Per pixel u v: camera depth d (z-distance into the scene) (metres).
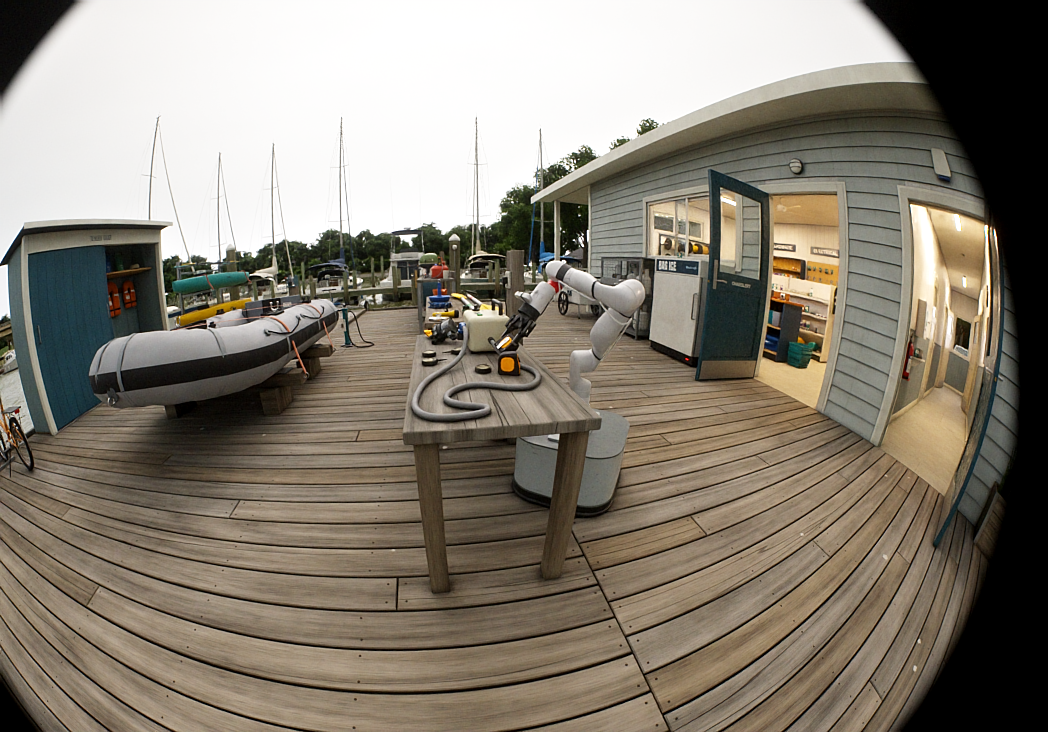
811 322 4.010
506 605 0.932
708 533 1.104
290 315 2.463
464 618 0.888
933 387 2.209
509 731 0.543
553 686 0.649
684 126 2.608
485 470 1.675
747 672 0.506
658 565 1.008
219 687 0.516
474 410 0.851
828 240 4.096
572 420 0.787
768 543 0.956
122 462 1.486
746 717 0.371
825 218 3.667
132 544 0.914
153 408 2.382
